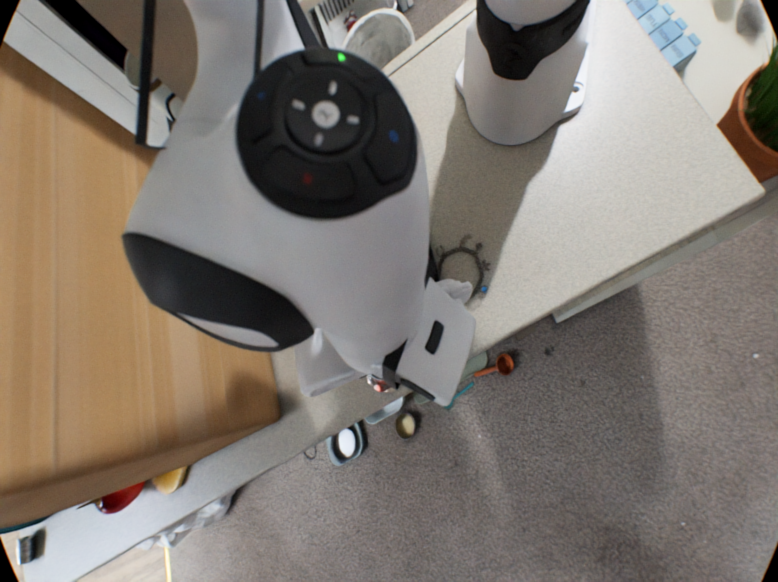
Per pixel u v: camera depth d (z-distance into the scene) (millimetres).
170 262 138
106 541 509
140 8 316
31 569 547
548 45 306
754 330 1023
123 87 1668
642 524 1021
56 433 214
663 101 377
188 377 323
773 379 990
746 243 1067
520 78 340
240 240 125
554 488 1104
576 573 1048
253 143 103
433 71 478
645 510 1025
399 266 128
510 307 387
